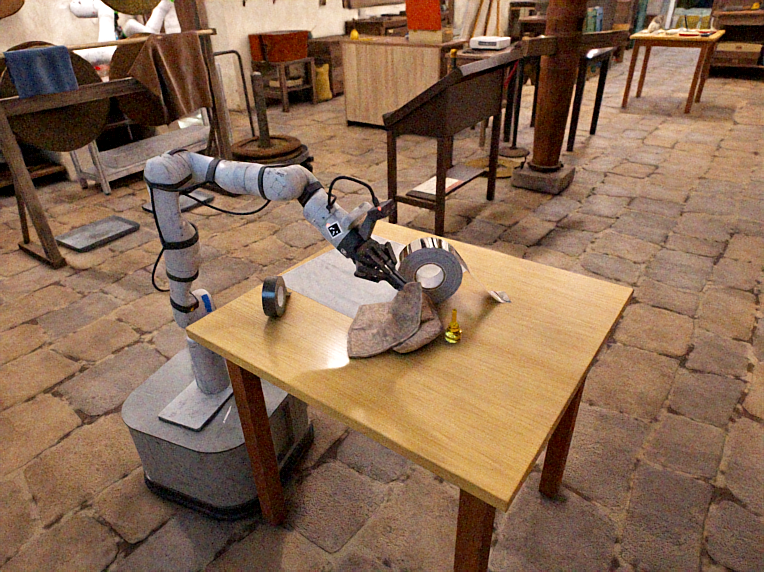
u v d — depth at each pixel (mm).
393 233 1543
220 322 1168
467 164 4294
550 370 991
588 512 1526
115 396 2027
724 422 1809
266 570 1409
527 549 1435
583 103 6178
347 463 1710
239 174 1099
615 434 1780
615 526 1486
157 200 1188
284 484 1646
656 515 1511
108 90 2939
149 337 2366
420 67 4758
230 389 1583
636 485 1601
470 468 801
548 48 3282
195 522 1541
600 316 1139
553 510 1536
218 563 1431
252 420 1282
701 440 1743
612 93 6616
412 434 864
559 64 3348
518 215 3404
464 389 953
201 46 3340
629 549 1424
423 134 2916
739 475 1621
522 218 3367
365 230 1040
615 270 2742
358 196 3800
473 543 933
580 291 1230
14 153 2645
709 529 1470
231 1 5838
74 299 2673
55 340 2371
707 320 2328
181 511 1579
